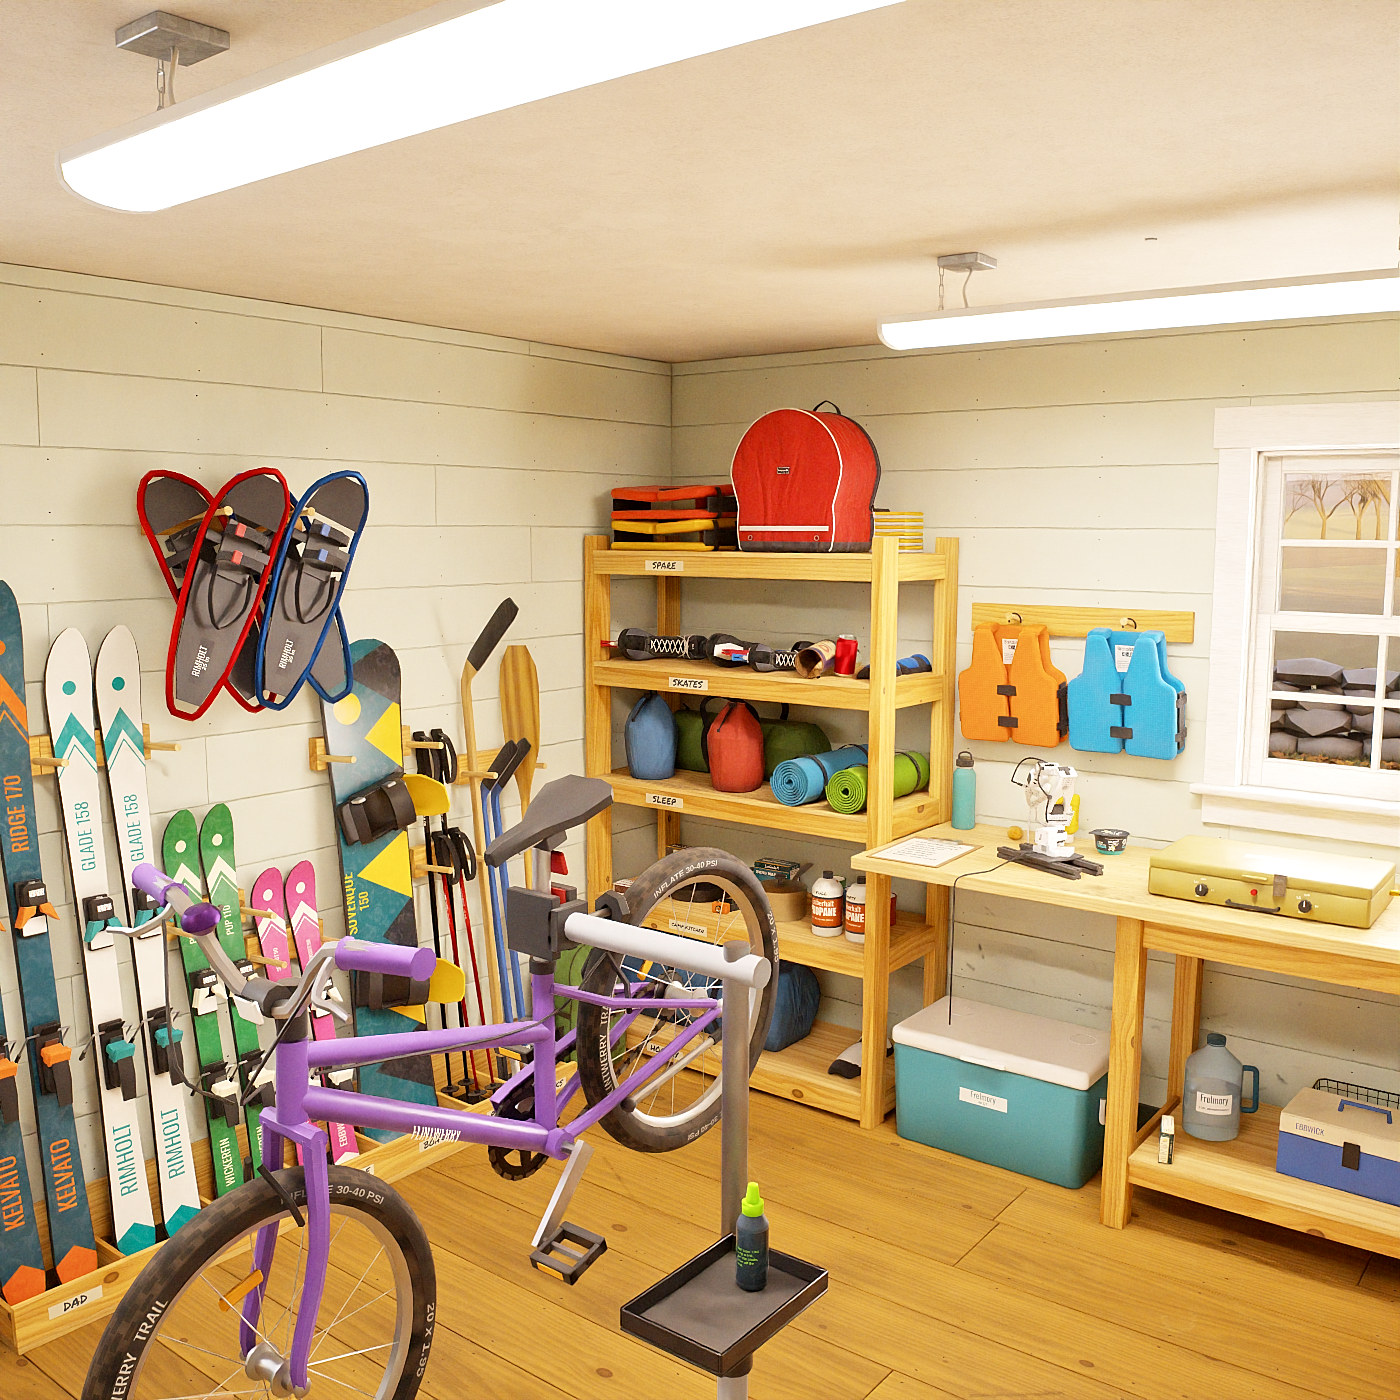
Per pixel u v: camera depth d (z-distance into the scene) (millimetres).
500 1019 4185
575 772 4608
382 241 2790
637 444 4726
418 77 1278
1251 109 1868
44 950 3033
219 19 1550
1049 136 2025
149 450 3261
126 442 3210
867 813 3936
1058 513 3997
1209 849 3440
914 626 4338
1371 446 3442
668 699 4892
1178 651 3816
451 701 4128
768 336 4168
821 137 2048
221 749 3494
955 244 2809
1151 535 3830
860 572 3871
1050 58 1684
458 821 4191
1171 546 3797
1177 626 3789
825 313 3721
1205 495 3723
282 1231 3402
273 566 3415
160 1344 2912
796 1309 1550
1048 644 3990
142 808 3246
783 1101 4255
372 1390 2771
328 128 1413
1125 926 3355
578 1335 2983
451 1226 3461
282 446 3566
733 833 4883
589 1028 1959
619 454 4655
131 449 3222
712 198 2434
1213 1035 3542
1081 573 3972
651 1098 4275
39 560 3062
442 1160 3833
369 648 3783
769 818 4161
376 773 3842
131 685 3232
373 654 3802
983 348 4090
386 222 2617
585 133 2031
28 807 3020
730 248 2869
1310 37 1583
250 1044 3491
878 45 1649
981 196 2401
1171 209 2469
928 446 4240
